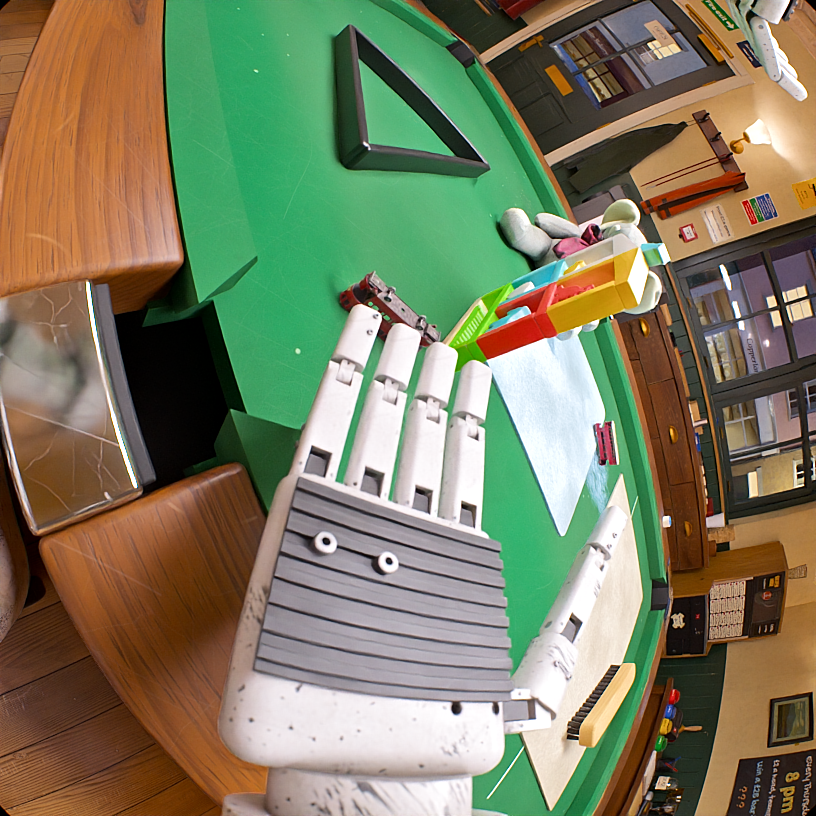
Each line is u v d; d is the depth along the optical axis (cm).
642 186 174.6
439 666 8.9
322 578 9.1
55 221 11.3
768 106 102.7
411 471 14.4
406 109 45.8
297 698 6.9
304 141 29.6
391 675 8.0
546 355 55.0
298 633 7.8
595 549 16.7
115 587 11.1
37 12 40.1
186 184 16.8
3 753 24.8
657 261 26.0
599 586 14.8
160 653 11.5
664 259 25.3
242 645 7.6
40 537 54.8
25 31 40.0
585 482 57.3
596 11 139.2
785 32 65.0
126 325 30.6
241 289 22.8
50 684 44.0
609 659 53.9
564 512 48.2
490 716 8.4
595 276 28.7
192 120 17.3
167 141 16.5
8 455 9.1
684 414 167.0
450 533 12.2
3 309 9.3
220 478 15.7
